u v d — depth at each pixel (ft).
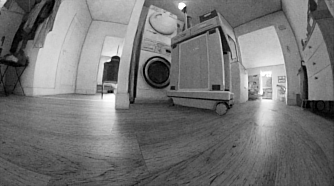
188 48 2.879
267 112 1.962
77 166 0.278
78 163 0.304
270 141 0.554
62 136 0.465
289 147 0.318
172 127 1.287
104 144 0.622
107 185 0.254
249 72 18.493
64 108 1.287
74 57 5.020
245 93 5.914
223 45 2.849
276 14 2.744
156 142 0.828
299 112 1.178
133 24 2.402
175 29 4.529
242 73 5.459
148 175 0.399
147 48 3.803
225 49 3.107
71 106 1.602
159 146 0.757
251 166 0.358
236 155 0.531
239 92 5.137
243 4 3.922
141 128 1.157
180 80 3.118
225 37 2.345
